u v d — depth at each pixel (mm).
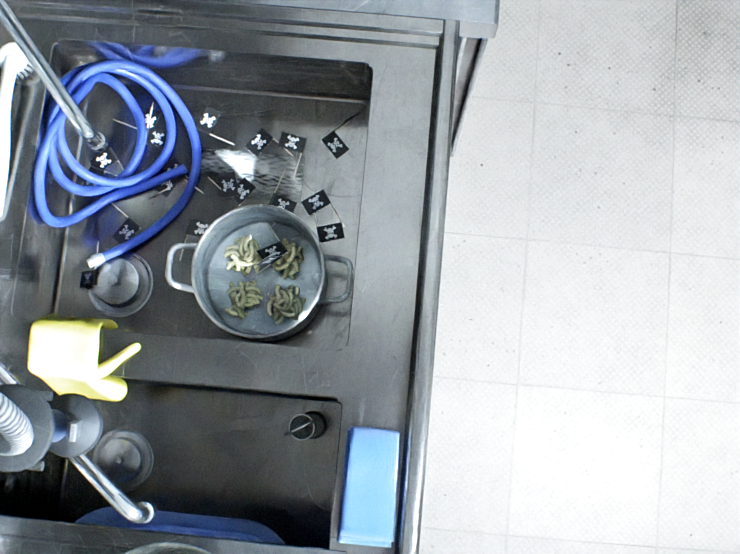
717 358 2064
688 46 2180
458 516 2009
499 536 2002
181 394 1508
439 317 2077
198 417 1503
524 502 2014
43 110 1276
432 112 1265
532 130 2145
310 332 1385
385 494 1184
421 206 1252
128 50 1314
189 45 1287
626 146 2140
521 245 2103
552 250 2101
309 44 1287
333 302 1293
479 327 2073
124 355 1206
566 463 2027
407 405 1207
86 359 1211
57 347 1215
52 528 1180
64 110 1069
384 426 1206
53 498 1451
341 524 1176
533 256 2099
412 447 1182
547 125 2147
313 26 1280
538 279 2091
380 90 1277
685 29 2186
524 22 2187
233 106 1439
